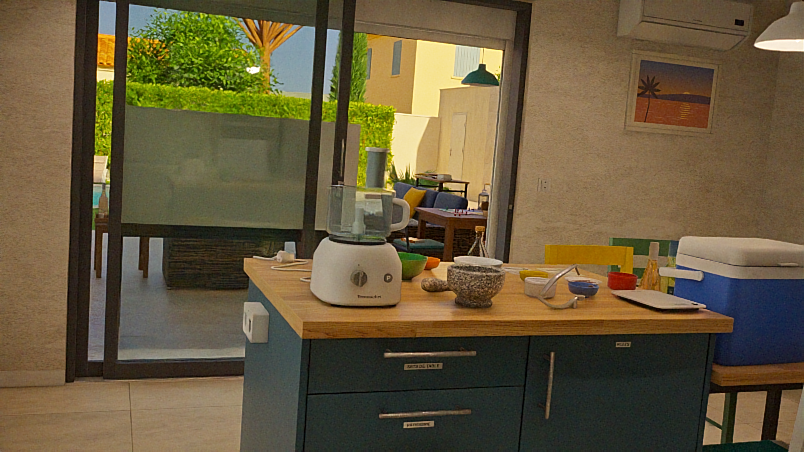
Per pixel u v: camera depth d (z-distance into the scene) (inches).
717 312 88.49
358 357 71.83
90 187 153.30
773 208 201.09
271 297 80.37
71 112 146.87
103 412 139.99
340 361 71.29
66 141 147.22
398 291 75.54
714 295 88.92
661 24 178.57
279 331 78.95
